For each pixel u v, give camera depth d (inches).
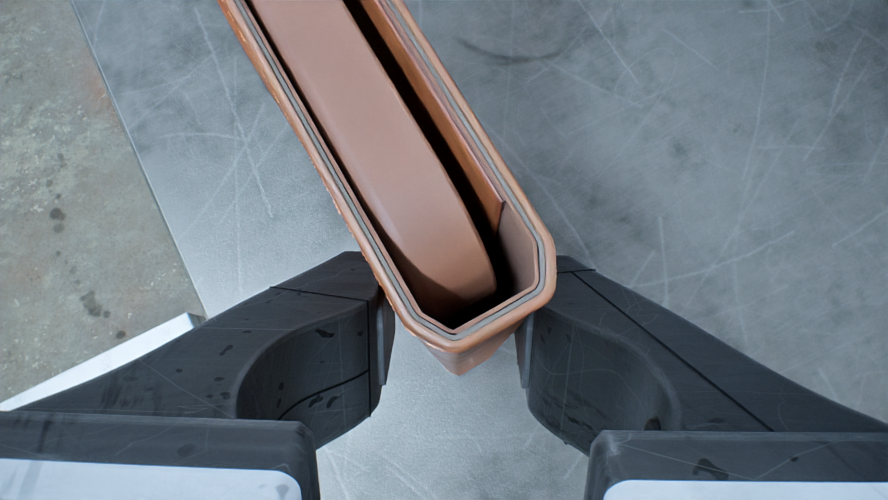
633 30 10.19
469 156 2.88
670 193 9.62
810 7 10.19
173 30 10.46
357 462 8.96
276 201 9.79
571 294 4.00
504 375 9.14
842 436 2.07
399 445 8.99
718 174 9.66
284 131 10.02
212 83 10.23
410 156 2.90
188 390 2.93
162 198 9.86
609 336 3.50
